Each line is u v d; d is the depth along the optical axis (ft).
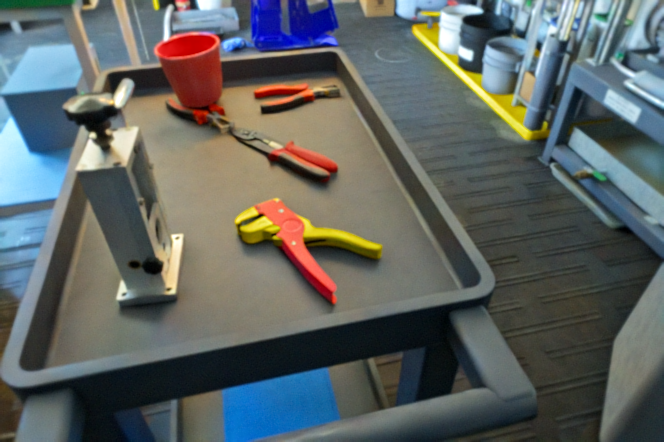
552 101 7.662
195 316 1.651
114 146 1.461
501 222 6.017
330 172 2.270
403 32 11.294
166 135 2.590
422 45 10.650
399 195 2.168
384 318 1.471
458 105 8.445
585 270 5.376
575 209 6.204
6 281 5.311
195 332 1.599
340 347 1.515
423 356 1.789
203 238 1.956
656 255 5.552
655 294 3.793
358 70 9.636
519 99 8.148
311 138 2.557
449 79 9.276
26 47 10.683
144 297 1.674
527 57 7.760
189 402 3.566
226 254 1.883
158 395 1.452
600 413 4.099
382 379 4.354
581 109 7.691
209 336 1.587
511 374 1.351
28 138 5.823
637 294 5.105
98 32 11.409
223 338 1.403
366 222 2.025
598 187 6.064
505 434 3.964
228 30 11.479
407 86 9.052
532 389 1.320
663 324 3.334
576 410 4.120
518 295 5.103
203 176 2.293
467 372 1.448
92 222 2.038
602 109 7.494
